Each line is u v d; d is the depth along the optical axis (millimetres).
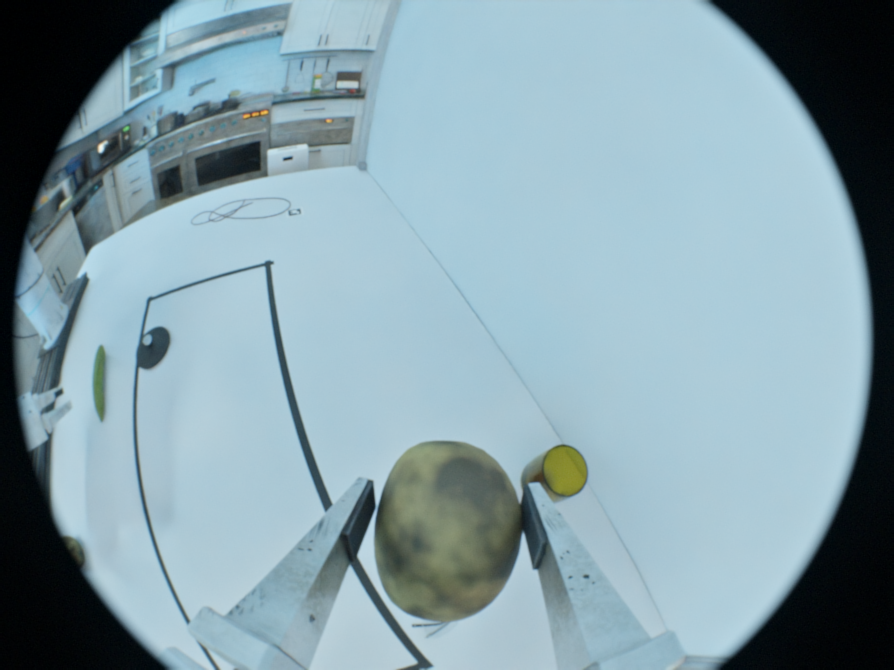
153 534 184
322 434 390
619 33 147
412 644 222
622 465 359
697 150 167
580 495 410
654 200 242
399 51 562
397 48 564
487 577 71
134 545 143
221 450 325
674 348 268
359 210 775
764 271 143
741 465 180
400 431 424
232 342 436
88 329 298
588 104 257
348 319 529
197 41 543
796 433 105
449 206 593
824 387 70
